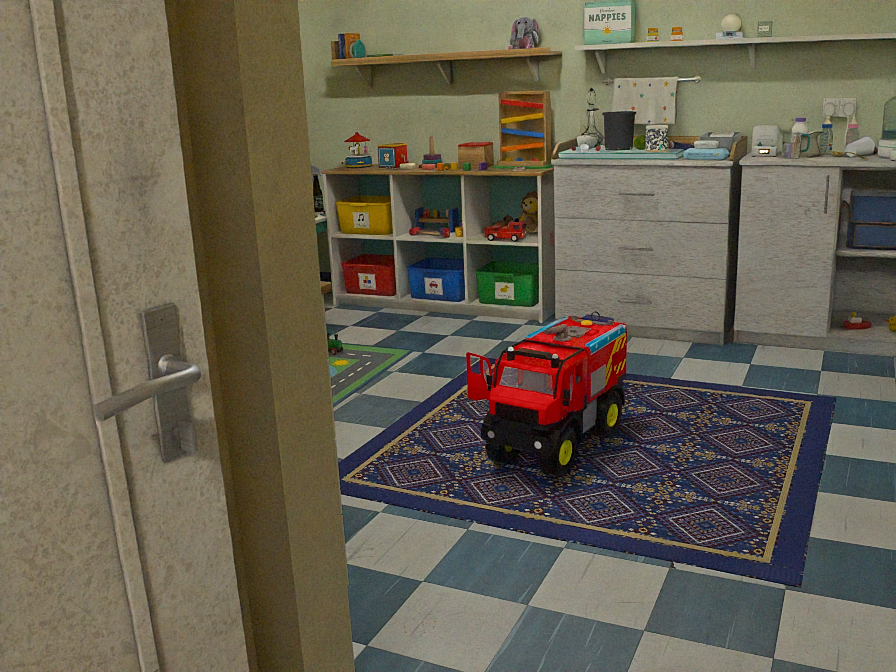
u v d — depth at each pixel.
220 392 1.343
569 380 2.814
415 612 2.196
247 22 1.170
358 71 4.984
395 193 4.865
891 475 2.783
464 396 3.649
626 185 4.117
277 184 1.265
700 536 2.480
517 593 2.257
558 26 4.559
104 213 0.840
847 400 3.417
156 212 0.891
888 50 3.933
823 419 3.237
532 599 2.228
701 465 2.921
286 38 1.252
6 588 0.802
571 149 4.276
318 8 5.132
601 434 3.116
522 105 4.588
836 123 4.116
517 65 4.714
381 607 2.223
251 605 1.453
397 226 4.919
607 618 2.134
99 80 0.816
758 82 4.216
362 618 2.180
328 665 1.513
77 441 0.848
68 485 0.845
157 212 0.892
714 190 3.949
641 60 4.427
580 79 4.588
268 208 1.250
